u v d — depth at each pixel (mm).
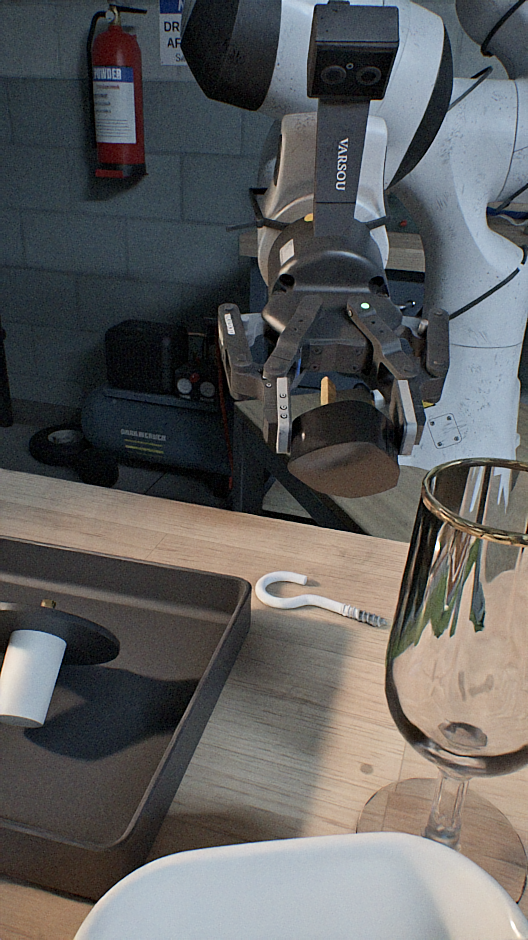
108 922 191
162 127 2334
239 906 209
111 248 2555
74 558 417
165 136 2343
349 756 326
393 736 337
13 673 319
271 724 342
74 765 313
